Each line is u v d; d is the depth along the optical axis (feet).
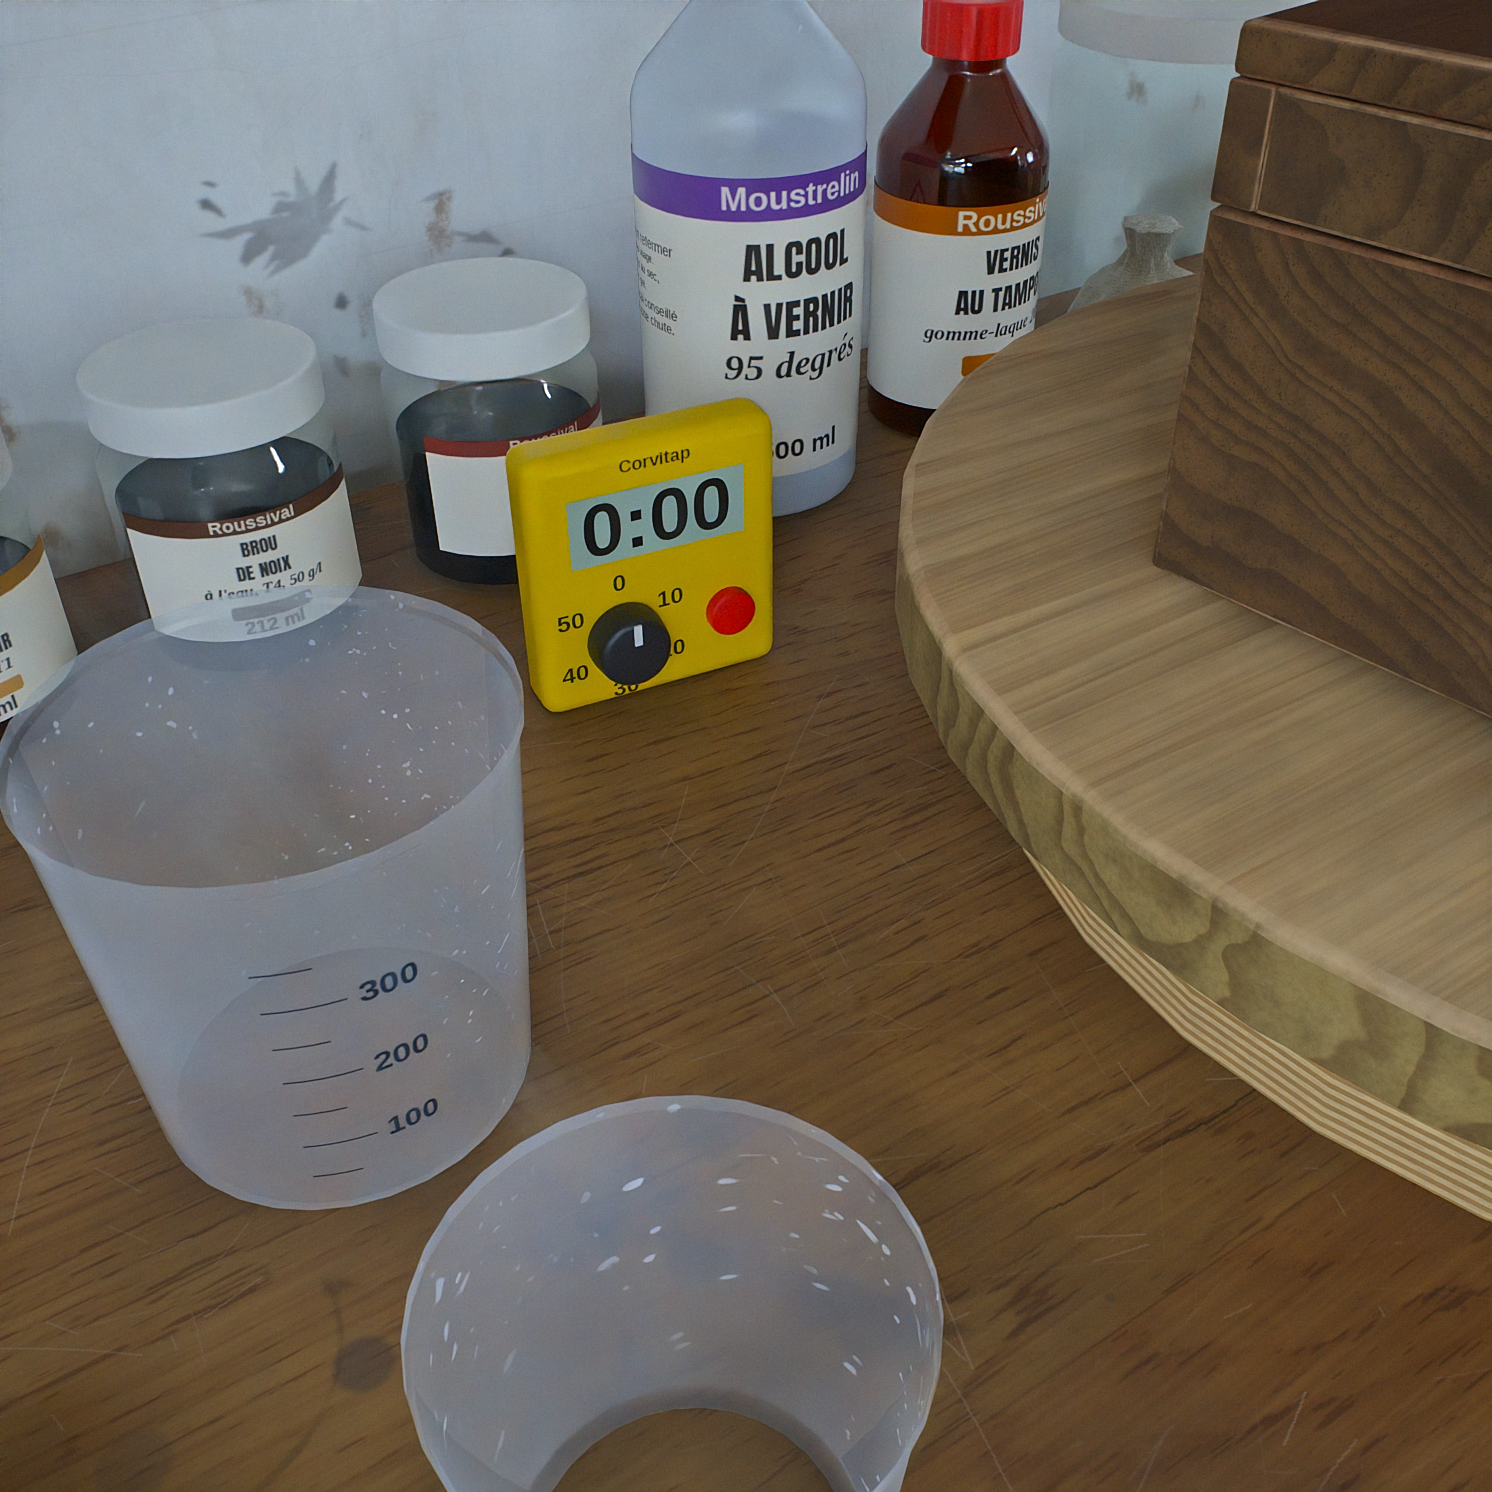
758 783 1.352
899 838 1.291
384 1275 0.962
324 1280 0.960
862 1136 1.044
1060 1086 1.077
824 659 1.506
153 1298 0.951
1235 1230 0.982
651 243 1.590
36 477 1.654
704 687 1.470
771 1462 0.864
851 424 1.731
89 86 1.498
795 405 1.649
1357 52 0.883
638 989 1.155
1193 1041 1.104
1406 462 0.963
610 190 1.864
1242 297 1.002
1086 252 2.364
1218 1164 1.023
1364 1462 0.860
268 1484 0.857
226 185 1.614
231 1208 1.003
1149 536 1.226
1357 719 1.028
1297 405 1.004
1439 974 0.840
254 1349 0.923
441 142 1.719
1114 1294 0.946
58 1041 1.120
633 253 1.925
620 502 1.331
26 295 1.559
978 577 1.179
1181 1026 1.109
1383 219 0.911
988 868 1.259
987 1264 0.964
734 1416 0.886
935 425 1.391
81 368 1.382
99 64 1.493
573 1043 1.113
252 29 1.554
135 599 1.609
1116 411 1.410
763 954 1.183
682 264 1.570
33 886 1.254
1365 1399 0.890
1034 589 1.164
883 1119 1.055
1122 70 2.223
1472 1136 0.845
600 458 1.304
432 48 1.663
